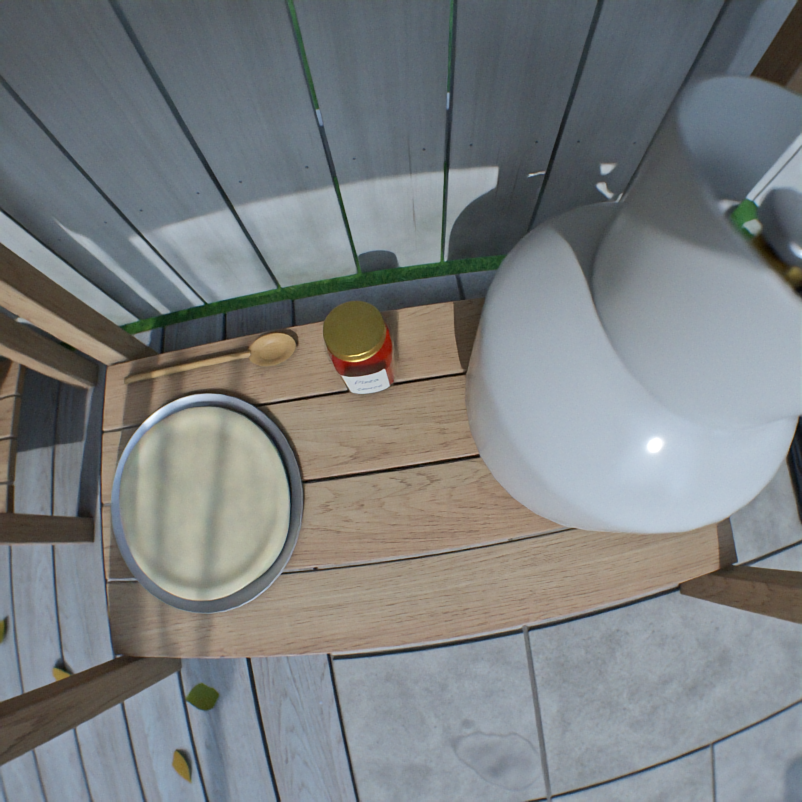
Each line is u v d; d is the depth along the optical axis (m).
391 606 0.493
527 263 0.297
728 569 0.497
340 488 0.533
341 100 0.374
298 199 0.508
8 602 0.588
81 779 0.498
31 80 0.243
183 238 0.525
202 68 0.300
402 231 0.615
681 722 0.530
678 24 0.296
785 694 0.526
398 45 0.321
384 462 0.542
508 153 0.481
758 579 0.413
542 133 0.451
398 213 0.572
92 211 0.424
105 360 0.582
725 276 0.132
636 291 0.191
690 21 0.291
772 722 0.514
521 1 0.283
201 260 0.582
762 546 0.606
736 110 0.172
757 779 0.484
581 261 0.261
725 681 0.544
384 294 0.742
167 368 0.569
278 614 0.490
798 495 0.618
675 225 0.147
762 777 0.484
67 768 0.502
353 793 0.515
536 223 0.634
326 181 0.487
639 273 0.184
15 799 0.469
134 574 0.493
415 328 0.591
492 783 0.518
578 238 0.276
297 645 0.479
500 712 0.552
